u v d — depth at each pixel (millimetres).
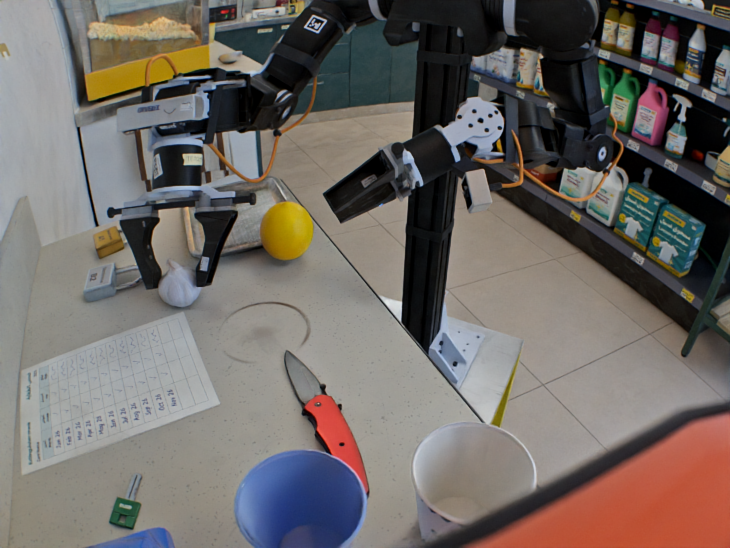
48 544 280
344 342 490
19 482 315
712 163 1793
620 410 1597
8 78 549
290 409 420
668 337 1918
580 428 1531
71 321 482
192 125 465
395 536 336
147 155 1266
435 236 807
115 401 402
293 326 503
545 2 516
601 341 1871
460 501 356
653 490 76
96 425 378
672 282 1918
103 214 1336
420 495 276
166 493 340
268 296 539
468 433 324
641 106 1860
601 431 1524
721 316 1654
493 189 573
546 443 1480
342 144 3330
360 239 2329
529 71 2390
